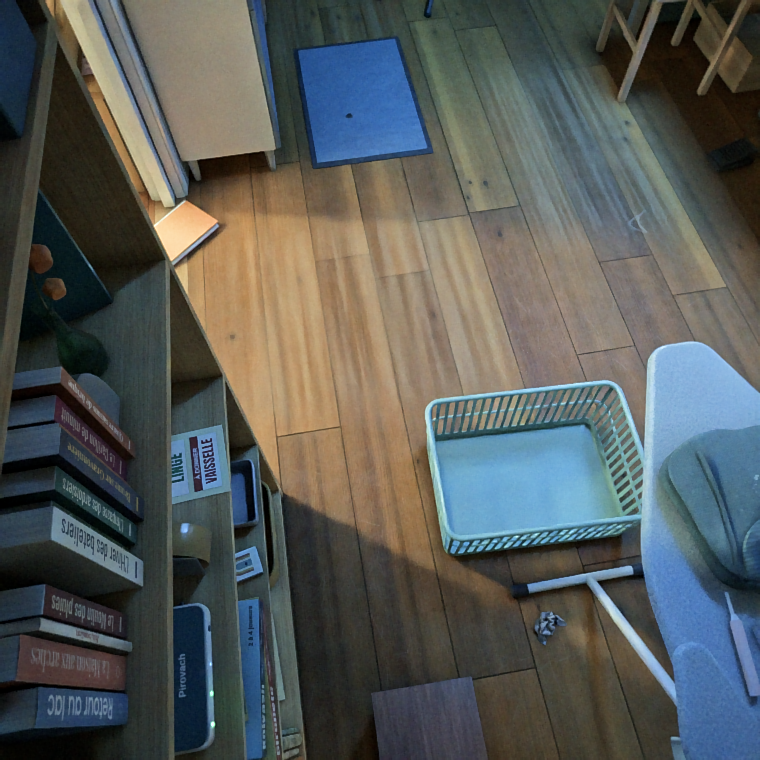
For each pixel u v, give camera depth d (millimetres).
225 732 896
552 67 2793
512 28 2936
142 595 659
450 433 1908
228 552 1020
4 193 472
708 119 2611
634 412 1967
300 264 2278
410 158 2532
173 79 2081
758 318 2129
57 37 593
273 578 1551
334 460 1908
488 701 1586
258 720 1112
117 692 615
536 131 2595
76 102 651
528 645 1647
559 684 1601
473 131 2602
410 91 2721
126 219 802
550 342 2098
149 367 794
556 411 1863
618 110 2648
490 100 2693
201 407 1149
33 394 576
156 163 2229
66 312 815
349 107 2678
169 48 1988
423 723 1174
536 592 1711
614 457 1798
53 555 517
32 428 559
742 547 834
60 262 749
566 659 1629
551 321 2138
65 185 740
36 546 490
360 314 2167
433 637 1661
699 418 974
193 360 1118
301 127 2633
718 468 885
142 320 829
